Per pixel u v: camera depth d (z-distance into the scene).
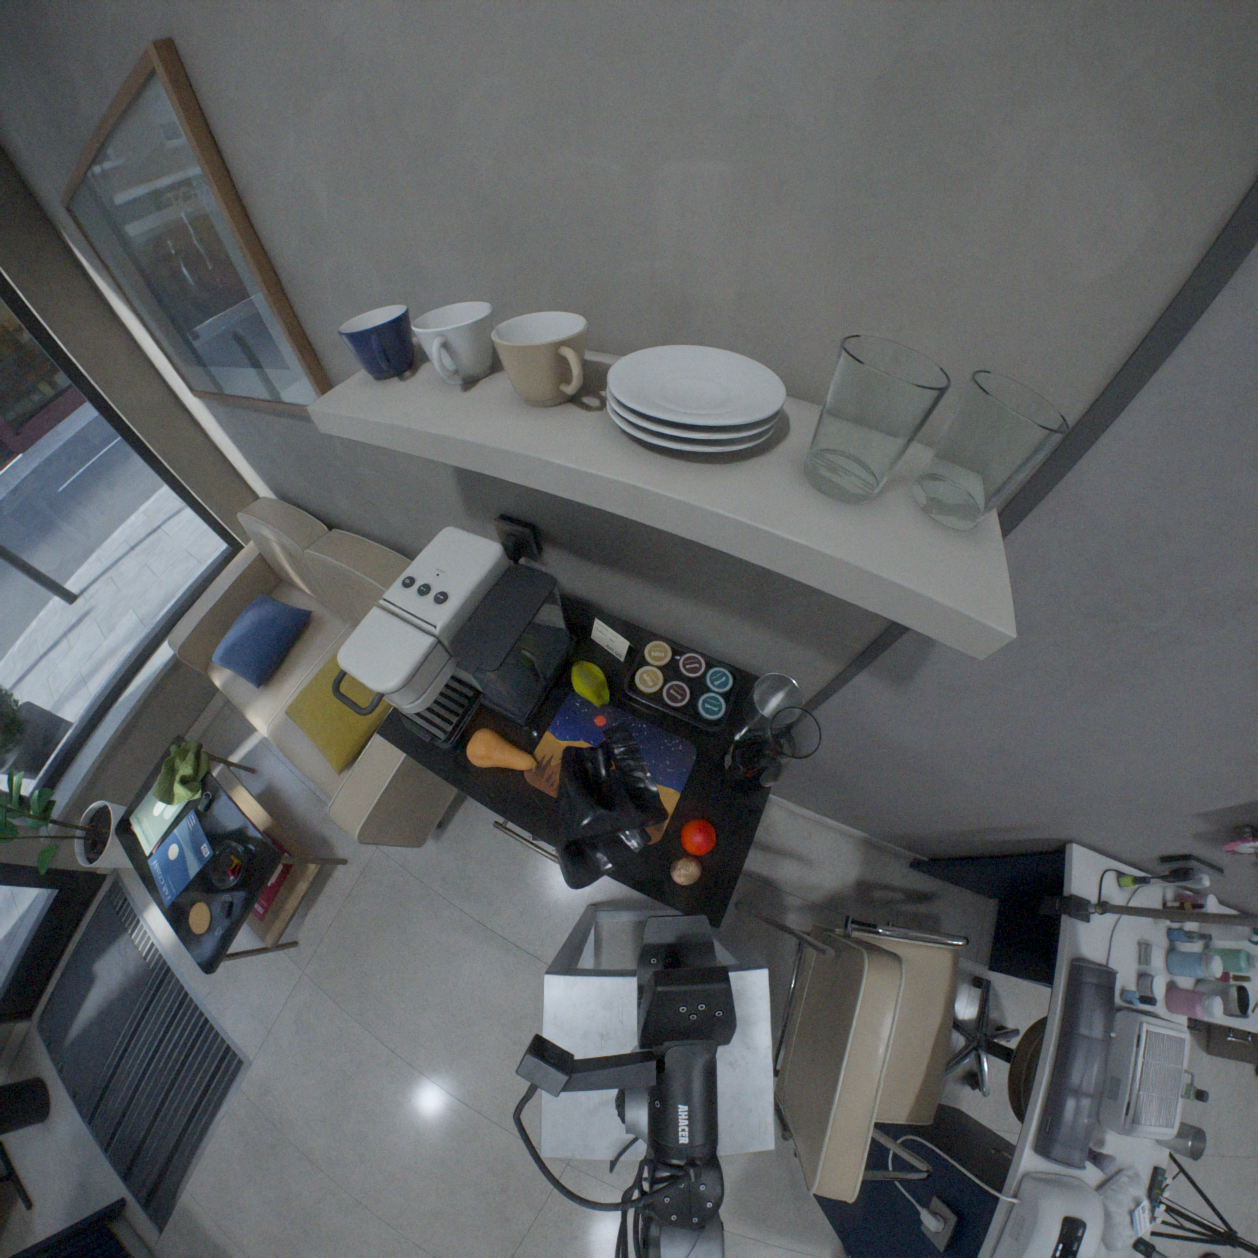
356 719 1.091
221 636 1.331
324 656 1.324
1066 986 0.497
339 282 0.417
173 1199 0.539
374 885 1.292
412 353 0.375
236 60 0.174
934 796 0.826
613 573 0.726
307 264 0.404
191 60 0.167
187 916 0.838
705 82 0.161
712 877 0.575
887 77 0.121
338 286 0.423
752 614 0.633
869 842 1.334
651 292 0.311
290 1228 0.593
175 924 0.820
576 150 0.226
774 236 0.233
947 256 0.187
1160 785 0.404
